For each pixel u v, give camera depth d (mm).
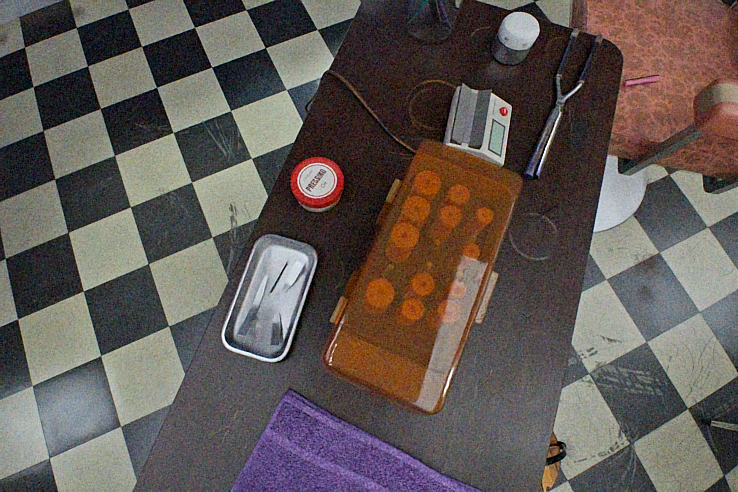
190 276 1324
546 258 565
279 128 1492
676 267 1337
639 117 879
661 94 890
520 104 642
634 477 1146
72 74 1568
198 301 1299
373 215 584
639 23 953
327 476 473
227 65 1578
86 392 1213
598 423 1191
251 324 531
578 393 1217
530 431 498
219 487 478
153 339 1262
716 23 965
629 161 958
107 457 1159
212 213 1390
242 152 1461
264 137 1480
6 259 1339
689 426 1186
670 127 873
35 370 1231
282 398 499
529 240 573
